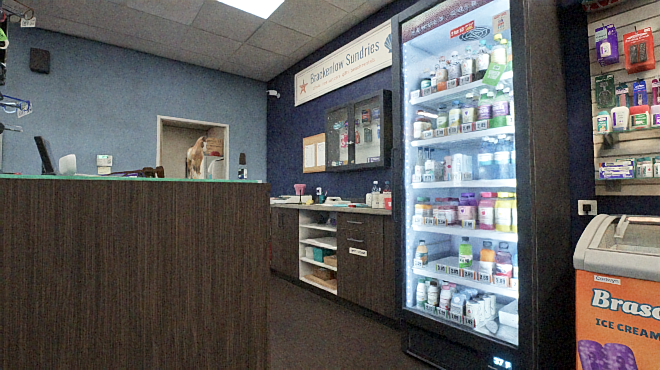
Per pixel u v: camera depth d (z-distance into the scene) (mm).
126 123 3605
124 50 3608
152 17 3001
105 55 3487
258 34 3368
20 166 3007
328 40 3515
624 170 1399
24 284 670
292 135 4156
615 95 1537
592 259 1120
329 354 1871
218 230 954
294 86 4138
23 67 3036
